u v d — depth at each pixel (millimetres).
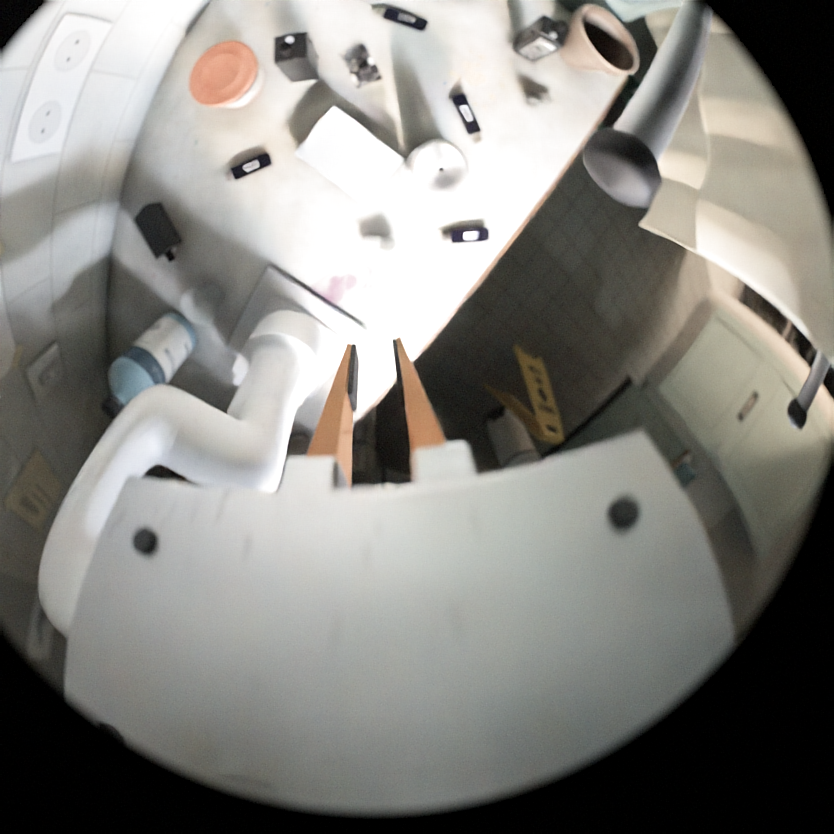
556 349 1607
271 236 381
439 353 1600
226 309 442
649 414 1446
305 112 288
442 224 378
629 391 1689
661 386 1596
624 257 1250
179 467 206
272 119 289
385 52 242
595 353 1637
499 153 318
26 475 208
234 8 173
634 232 1158
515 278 1352
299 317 422
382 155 305
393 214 370
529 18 183
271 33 212
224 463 220
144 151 282
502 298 1415
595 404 1937
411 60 249
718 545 548
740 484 585
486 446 2120
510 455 1578
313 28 215
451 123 298
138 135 265
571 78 233
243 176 324
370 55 245
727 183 67
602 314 1467
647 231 1143
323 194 352
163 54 183
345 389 93
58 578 51
